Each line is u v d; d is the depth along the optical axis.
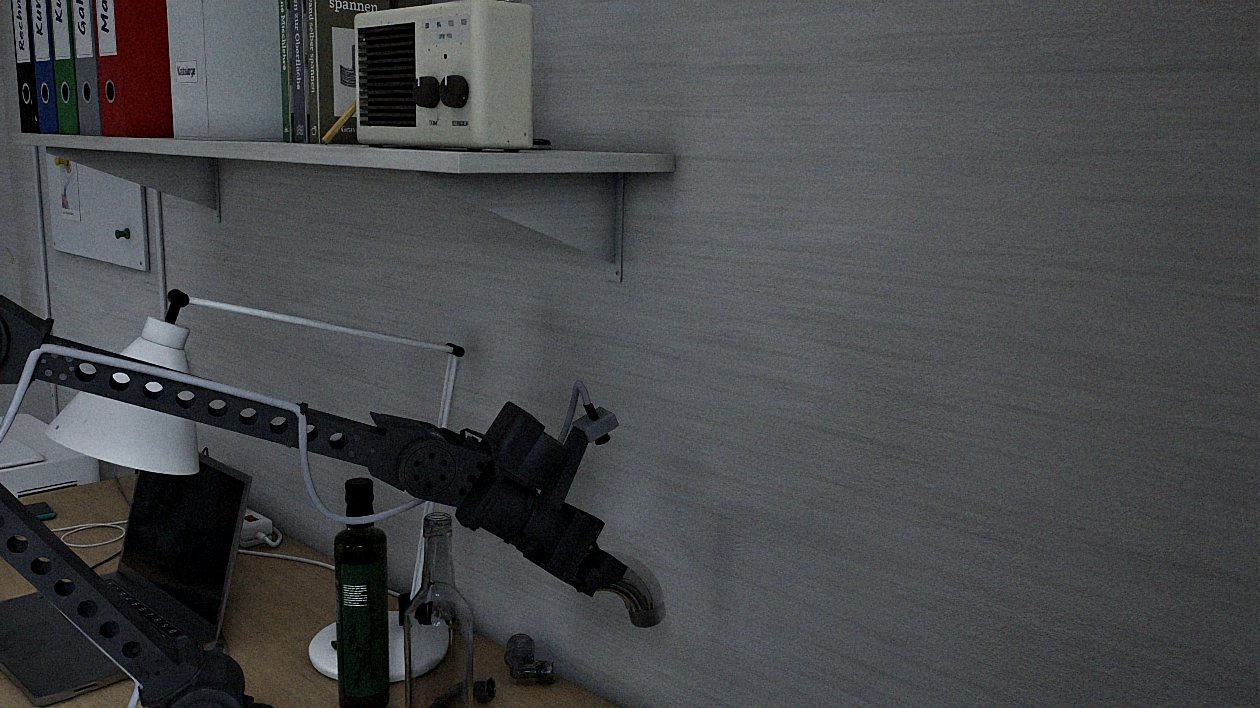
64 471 2.173
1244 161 0.814
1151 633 0.905
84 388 0.906
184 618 1.533
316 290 1.753
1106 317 0.898
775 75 1.094
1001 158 0.943
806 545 1.139
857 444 1.081
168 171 1.878
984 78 0.945
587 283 1.318
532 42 1.032
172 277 2.117
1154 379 0.878
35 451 2.210
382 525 1.704
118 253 2.253
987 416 0.982
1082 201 0.900
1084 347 0.914
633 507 1.311
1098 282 0.899
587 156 1.099
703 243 1.185
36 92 1.705
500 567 1.507
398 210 1.570
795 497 1.141
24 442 2.271
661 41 1.191
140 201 2.149
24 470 2.118
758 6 1.098
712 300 1.186
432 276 1.533
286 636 1.519
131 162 1.831
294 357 1.829
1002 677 1.003
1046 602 0.965
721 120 1.148
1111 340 0.898
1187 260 0.850
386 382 1.646
